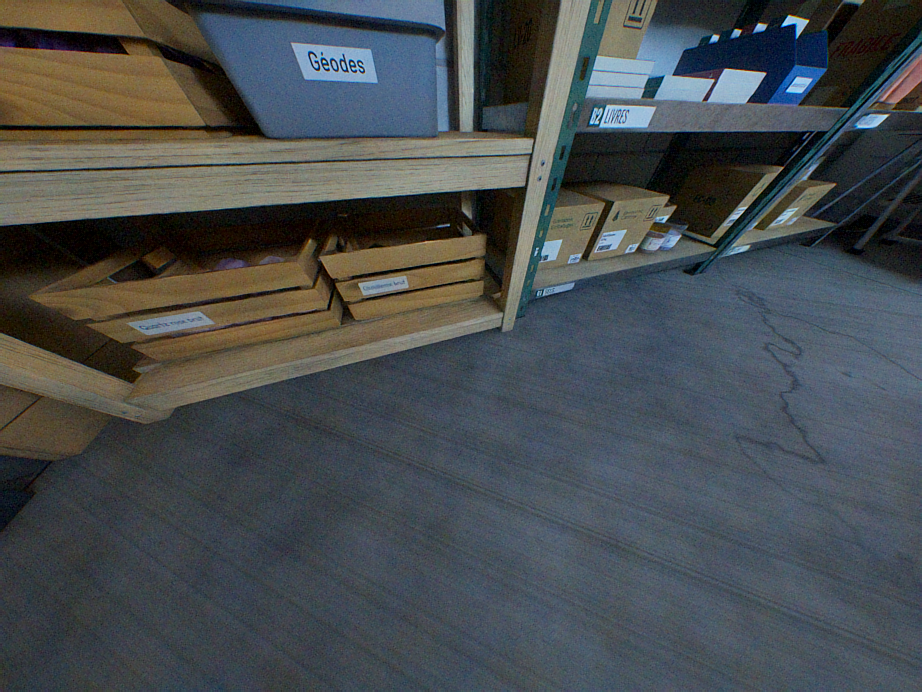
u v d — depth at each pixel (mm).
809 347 630
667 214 896
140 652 263
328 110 271
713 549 329
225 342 478
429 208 673
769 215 973
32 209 222
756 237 940
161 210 253
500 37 541
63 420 411
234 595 295
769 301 794
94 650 264
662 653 264
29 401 382
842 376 558
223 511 359
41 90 216
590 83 365
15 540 333
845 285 876
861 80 573
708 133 929
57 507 362
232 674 253
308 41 230
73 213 233
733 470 405
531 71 487
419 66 269
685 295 820
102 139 252
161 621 280
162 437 443
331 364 531
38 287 419
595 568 315
